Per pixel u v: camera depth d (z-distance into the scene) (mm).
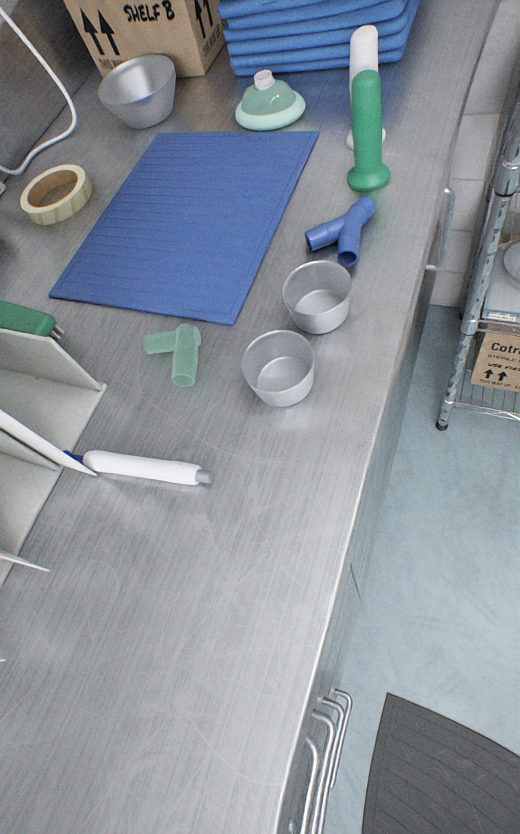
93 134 679
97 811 284
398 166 500
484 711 975
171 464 365
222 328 444
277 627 309
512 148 580
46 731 309
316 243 452
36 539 379
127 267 509
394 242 448
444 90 547
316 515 338
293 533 336
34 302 522
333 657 676
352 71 465
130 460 375
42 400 441
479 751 947
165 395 420
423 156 499
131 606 336
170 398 417
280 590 319
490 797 921
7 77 656
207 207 529
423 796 935
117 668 318
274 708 287
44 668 328
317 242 452
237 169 552
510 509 1154
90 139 674
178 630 321
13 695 324
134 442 403
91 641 330
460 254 1283
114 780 288
